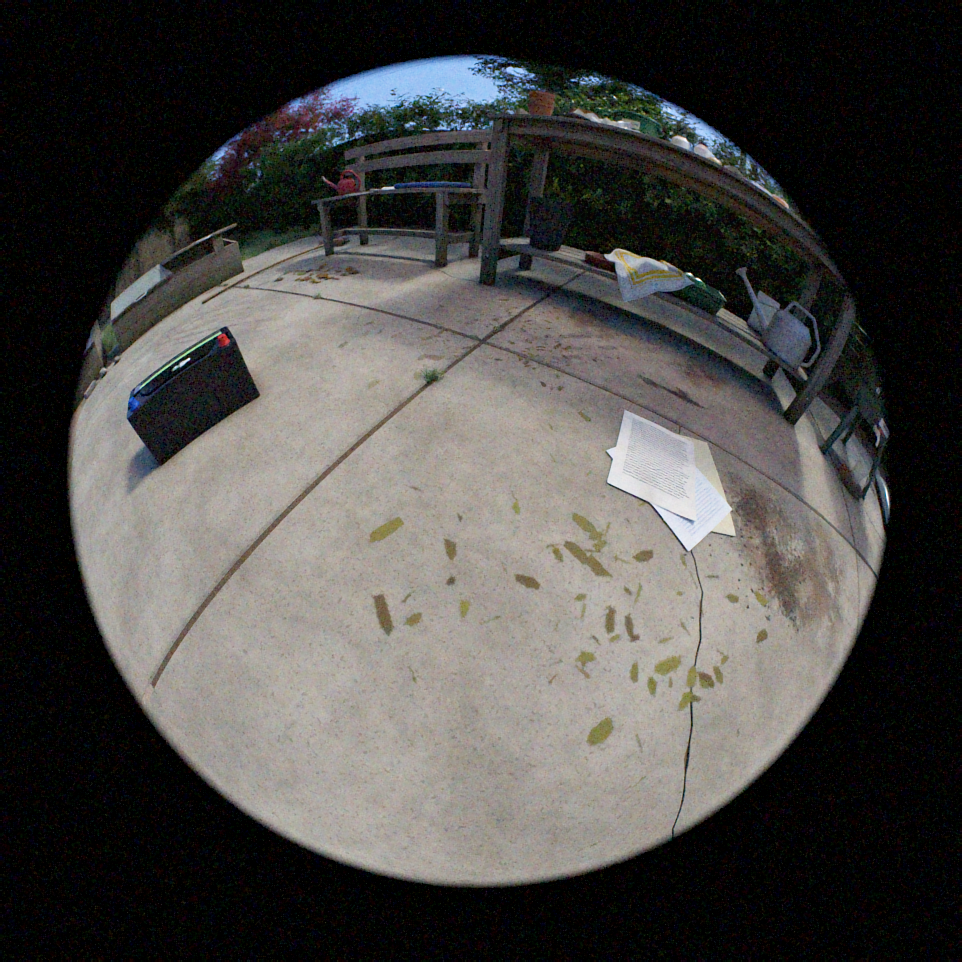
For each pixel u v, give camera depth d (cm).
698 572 46.4
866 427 123.2
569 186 168.3
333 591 40.8
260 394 68.4
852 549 48.2
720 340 130.7
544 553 47.9
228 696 27.1
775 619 38.9
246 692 28.5
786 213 36.5
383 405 67.6
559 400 74.0
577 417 70.4
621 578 45.6
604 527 51.7
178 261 135.3
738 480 62.0
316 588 40.7
